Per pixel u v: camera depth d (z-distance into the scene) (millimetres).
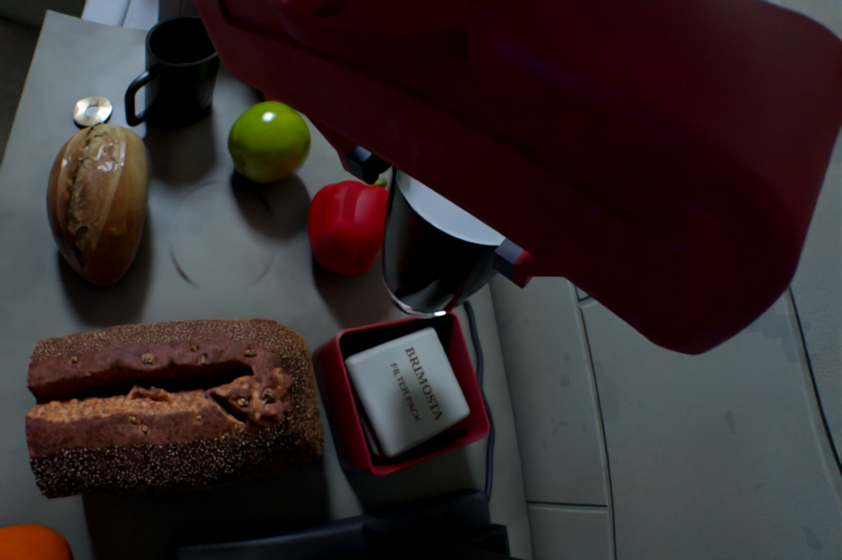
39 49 314
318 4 70
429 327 373
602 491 359
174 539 259
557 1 53
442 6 66
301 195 425
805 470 200
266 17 102
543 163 83
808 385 203
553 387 425
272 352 276
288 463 281
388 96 97
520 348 469
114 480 200
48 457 182
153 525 264
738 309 61
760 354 237
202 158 382
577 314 400
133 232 285
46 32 321
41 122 298
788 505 206
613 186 75
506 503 430
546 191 87
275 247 395
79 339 217
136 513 260
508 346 487
